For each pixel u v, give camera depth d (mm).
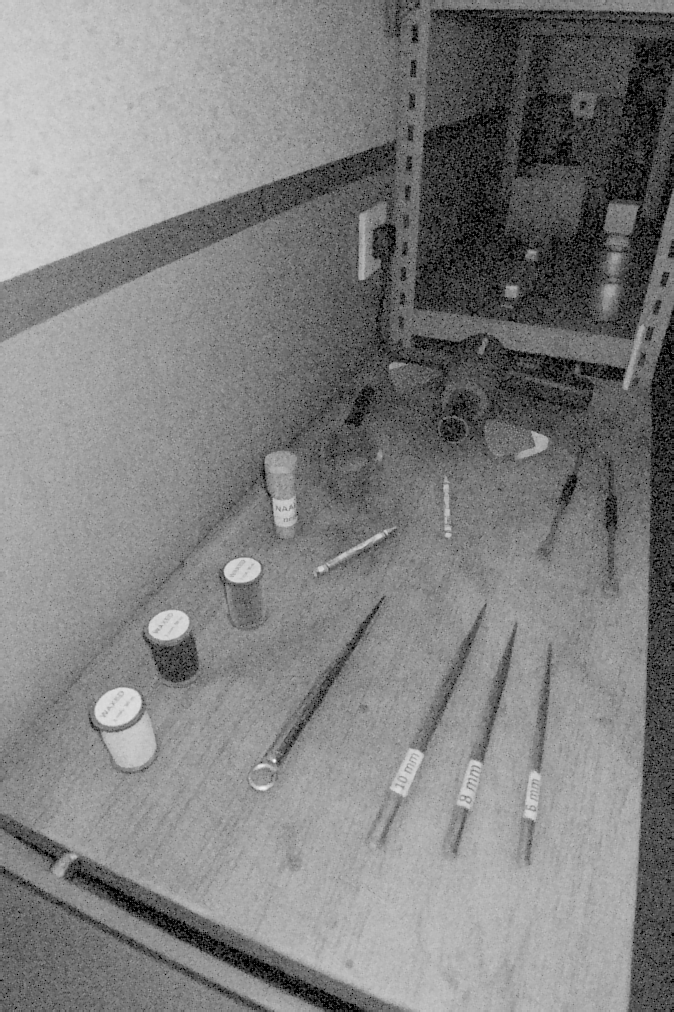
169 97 416
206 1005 252
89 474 431
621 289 896
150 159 415
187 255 477
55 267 361
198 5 418
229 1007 251
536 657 479
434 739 422
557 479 673
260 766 395
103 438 437
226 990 254
